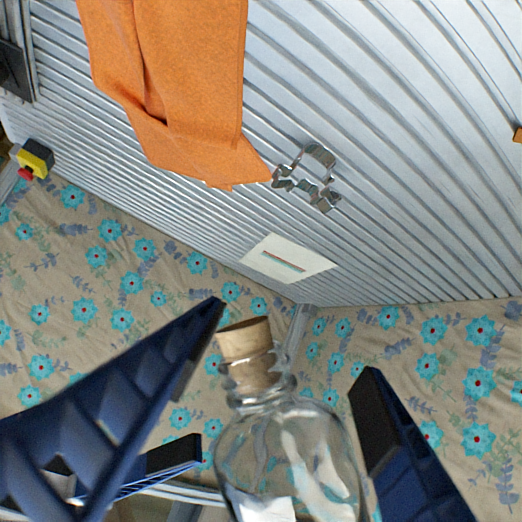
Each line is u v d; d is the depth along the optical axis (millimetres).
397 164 353
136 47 293
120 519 1603
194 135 402
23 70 352
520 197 313
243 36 270
